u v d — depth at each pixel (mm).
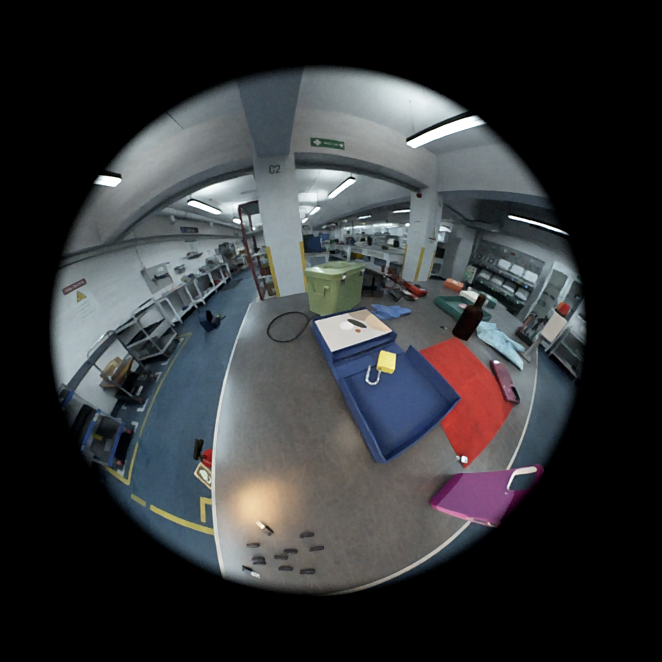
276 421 201
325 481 120
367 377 245
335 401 228
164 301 1965
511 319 347
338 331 334
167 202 674
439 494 60
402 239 4907
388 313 430
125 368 622
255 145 481
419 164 820
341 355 293
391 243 5420
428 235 1718
